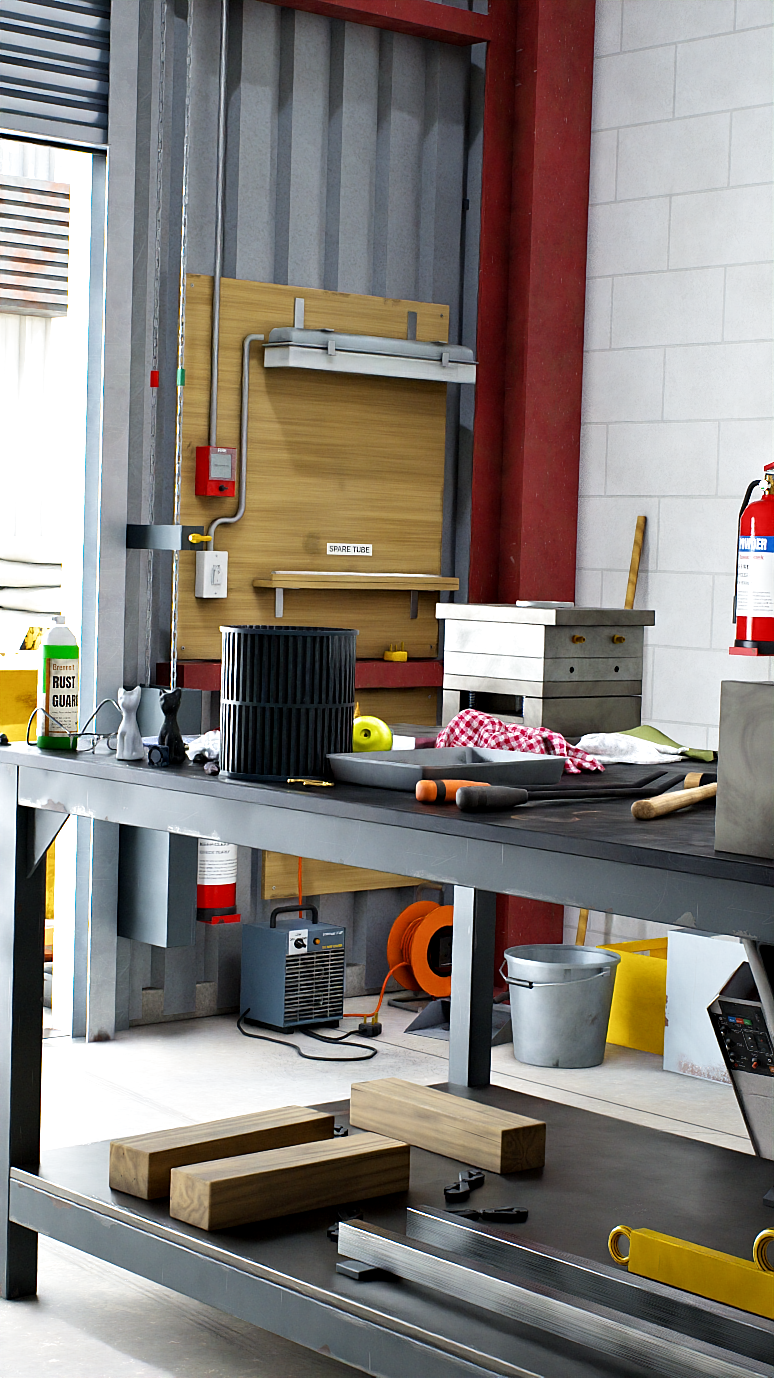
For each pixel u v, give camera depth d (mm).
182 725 5768
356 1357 3185
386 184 6438
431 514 6589
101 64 5730
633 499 6415
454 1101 4055
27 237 12841
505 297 6595
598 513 6514
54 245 12958
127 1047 5802
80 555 5873
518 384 6576
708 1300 3063
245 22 6081
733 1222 3633
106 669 5803
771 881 2585
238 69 6086
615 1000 6016
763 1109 4485
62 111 5651
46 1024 6049
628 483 6428
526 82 6534
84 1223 3669
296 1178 3601
